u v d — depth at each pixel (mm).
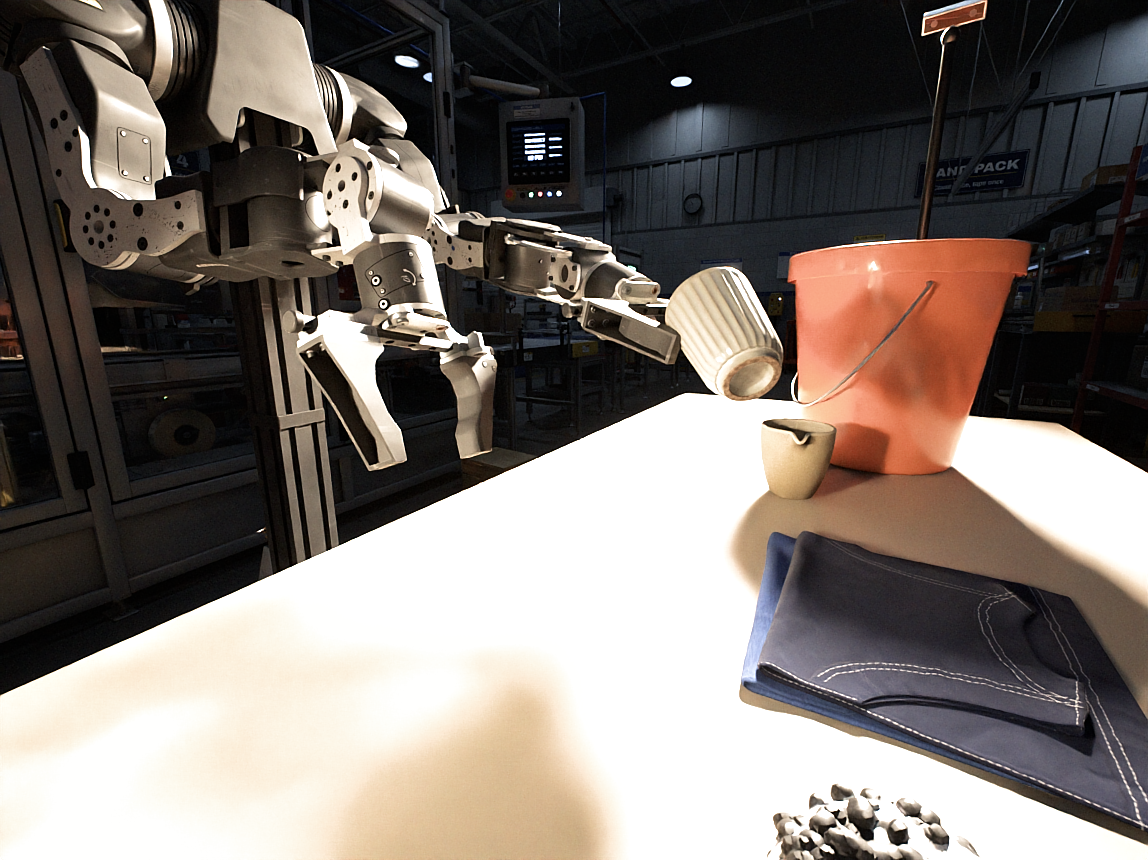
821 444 500
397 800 203
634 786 209
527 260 554
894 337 562
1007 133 6403
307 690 262
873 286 559
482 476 2503
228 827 192
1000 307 559
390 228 352
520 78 9643
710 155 8207
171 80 464
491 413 393
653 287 470
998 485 578
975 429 859
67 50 377
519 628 314
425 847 185
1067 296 2818
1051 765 214
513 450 2931
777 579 357
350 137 643
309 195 366
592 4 7918
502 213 10165
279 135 564
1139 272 3229
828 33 7106
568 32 8634
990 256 514
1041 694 248
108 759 221
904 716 238
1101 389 2470
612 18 8225
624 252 6413
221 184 361
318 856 182
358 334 299
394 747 228
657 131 8550
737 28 7102
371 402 293
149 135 416
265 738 232
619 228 9231
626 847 185
